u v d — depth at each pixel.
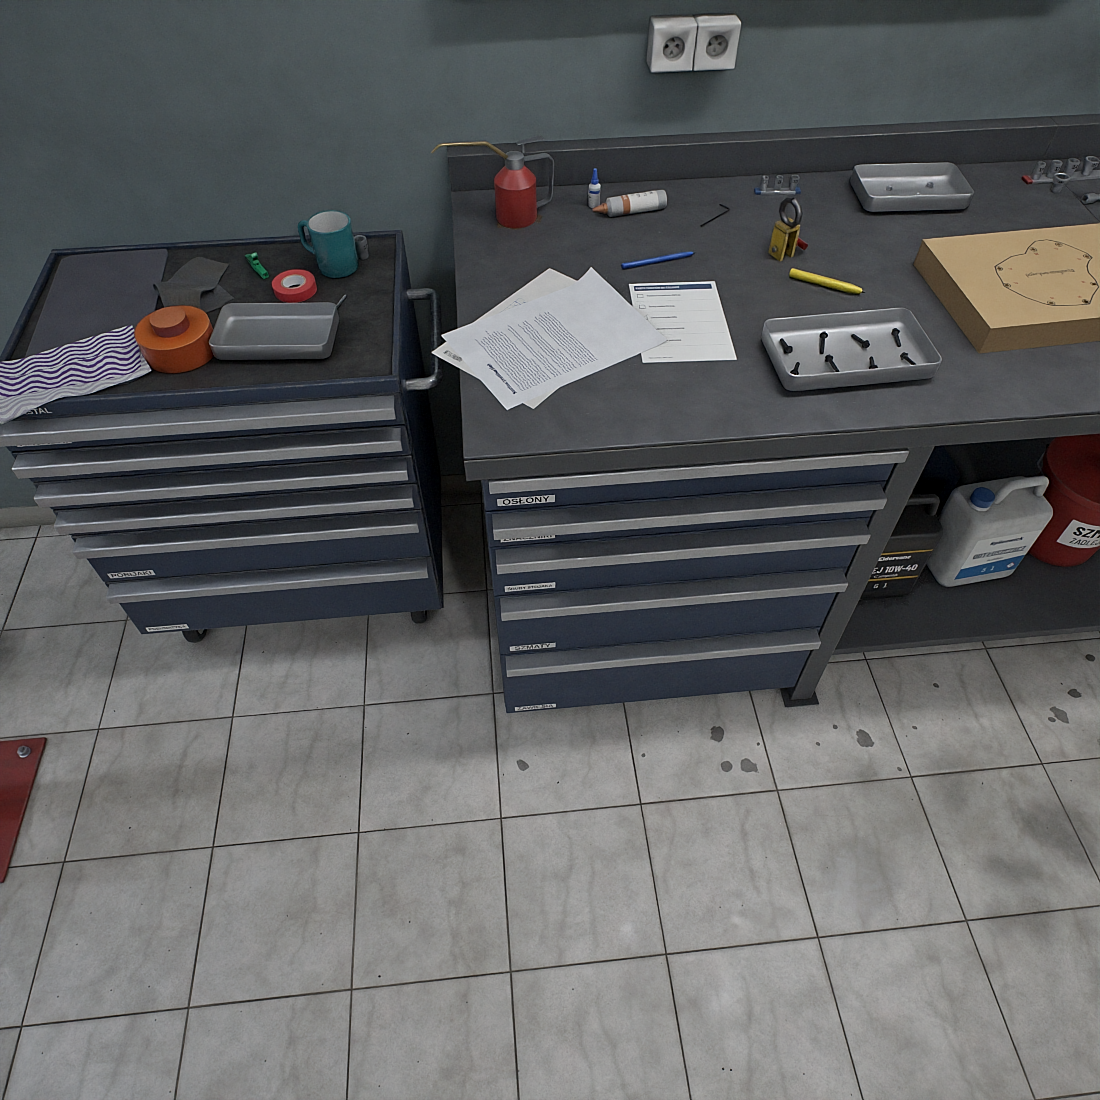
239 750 1.871
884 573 1.815
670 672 1.782
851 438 1.227
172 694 1.959
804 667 1.831
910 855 1.726
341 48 1.447
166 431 1.384
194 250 1.642
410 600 1.882
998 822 1.769
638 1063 1.498
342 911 1.659
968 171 1.674
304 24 1.413
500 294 1.418
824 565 1.529
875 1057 1.503
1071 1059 1.501
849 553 1.508
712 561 1.484
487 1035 1.525
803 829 1.760
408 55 1.466
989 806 1.791
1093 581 1.931
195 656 2.023
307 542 1.691
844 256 1.488
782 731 1.899
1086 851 1.731
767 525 1.423
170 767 1.846
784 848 1.735
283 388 1.381
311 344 1.444
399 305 1.516
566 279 1.443
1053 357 1.314
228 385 1.393
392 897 1.675
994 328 1.283
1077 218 1.565
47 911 1.659
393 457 1.531
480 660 2.015
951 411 1.237
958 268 1.380
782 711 1.930
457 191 1.627
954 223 1.555
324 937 1.629
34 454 1.436
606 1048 1.512
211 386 1.392
